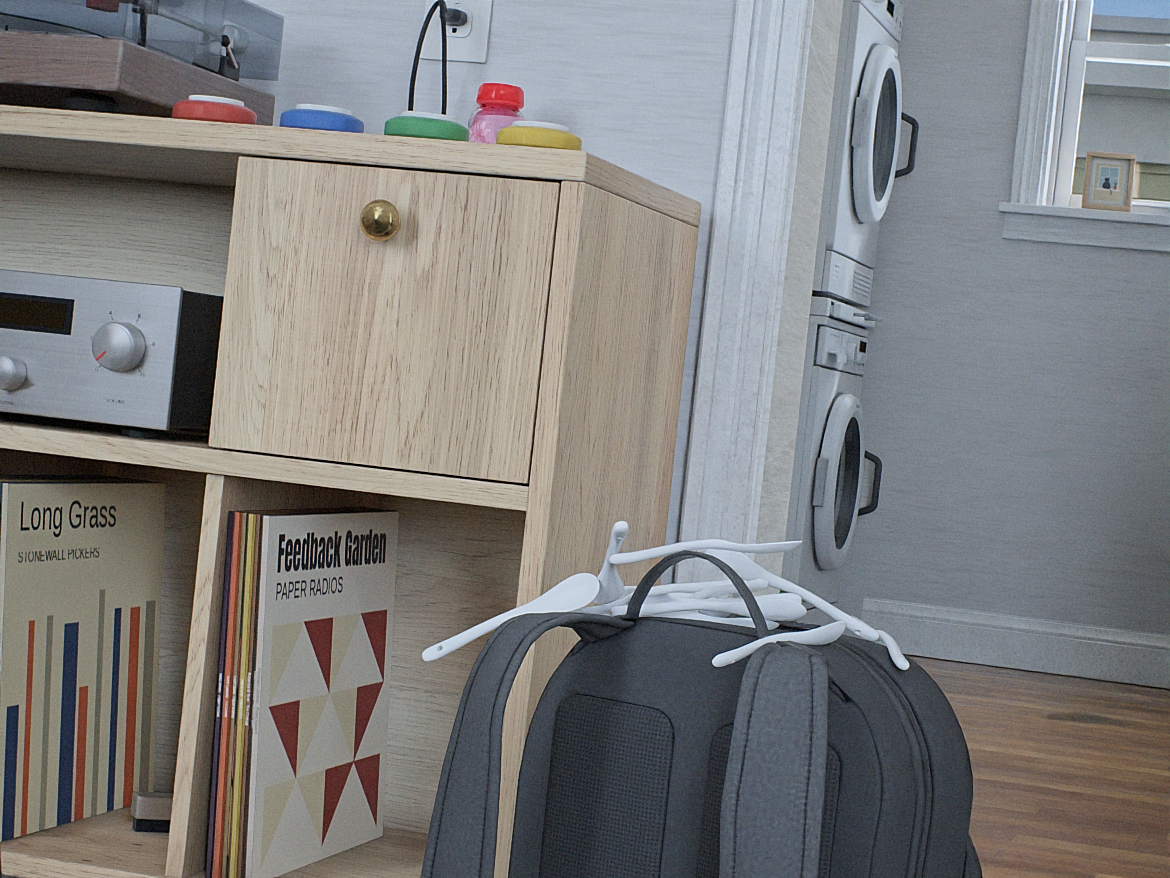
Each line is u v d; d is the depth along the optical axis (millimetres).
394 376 2082
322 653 2263
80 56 2191
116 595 2408
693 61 2460
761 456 2435
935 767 1732
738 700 1639
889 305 6794
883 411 6795
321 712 2267
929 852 1728
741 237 2427
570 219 2040
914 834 1708
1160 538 6590
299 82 2574
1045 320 6679
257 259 2117
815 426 6199
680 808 1746
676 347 2382
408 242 2080
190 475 2551
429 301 2075
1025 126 6686
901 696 1739
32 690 2256
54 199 2597
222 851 2146
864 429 6608
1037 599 6675
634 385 2252
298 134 2104
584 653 1806
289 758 2201
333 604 2283
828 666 1678
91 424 2452
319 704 2262
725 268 2425
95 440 2156
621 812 1765
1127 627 6610
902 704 1732
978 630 6701
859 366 6672
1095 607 6633
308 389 2103
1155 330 6601
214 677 2158
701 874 1729
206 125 2128
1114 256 6632
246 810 2142
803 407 6195
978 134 6735
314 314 2103
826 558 6359
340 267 2097
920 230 6774
